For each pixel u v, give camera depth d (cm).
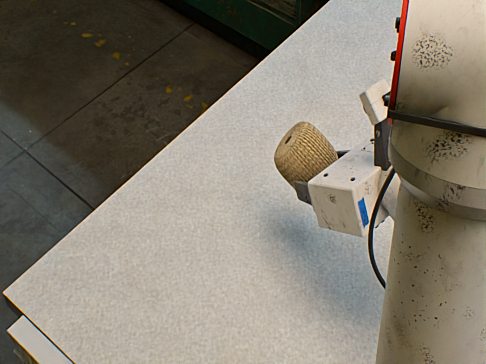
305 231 115.8
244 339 103.5
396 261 55.7
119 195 121.8
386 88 89.0
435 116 47.9
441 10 45.1
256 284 109.5
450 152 48.0
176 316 106.2
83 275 111.4
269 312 106.3
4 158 256.8
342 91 137.4
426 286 53.5
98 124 266.9
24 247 230.9
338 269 110.9
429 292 53.5
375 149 90.8
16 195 245.3
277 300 107.6
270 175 123.9
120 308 107.4
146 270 111.7
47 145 260.5
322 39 147.8
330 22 151.5
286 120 132.6
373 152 95.9
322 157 100.8
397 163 51.9
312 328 104.4
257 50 286.6
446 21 45.1
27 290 109.9
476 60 45.1
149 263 112.5
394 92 47.5
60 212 240.0
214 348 102.7
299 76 140.5
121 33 302.3
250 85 139.2
